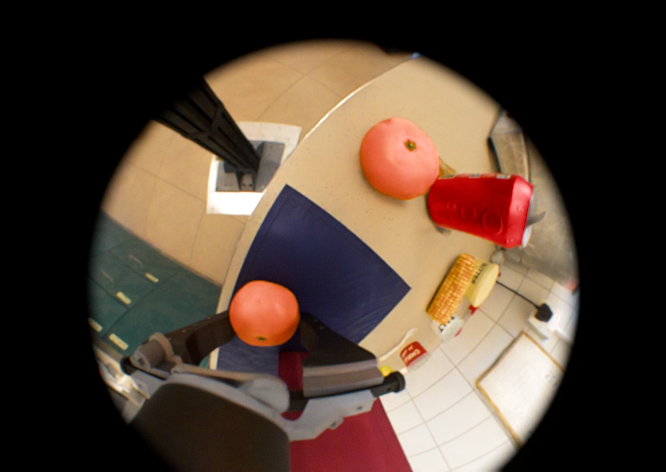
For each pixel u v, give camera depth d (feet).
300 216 0.355
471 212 0.244
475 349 0.912
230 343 0.522
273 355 0.624
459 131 0.242
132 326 0.742
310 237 0.393
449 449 0.541
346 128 0.244
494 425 0.378
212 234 2.447
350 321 0.619
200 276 2.685
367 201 0.375
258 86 0.906
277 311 0.329
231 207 1.251
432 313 0.672
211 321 0.284
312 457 0.253
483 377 0.702
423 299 0.697
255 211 0.316
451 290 0.579
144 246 1.494
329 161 0.293
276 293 0.343
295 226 0.366
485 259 0.732
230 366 0.608
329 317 0.574
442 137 0.267
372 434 0.357
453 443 0.557
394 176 0.239
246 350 0.566
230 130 0.403
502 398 0.452
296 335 0.584
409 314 0.729
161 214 1.659
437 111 0.200
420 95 0.165
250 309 0.297
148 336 0.911
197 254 2.522
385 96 0.181
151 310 1.146
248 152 0.744
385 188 0.283
